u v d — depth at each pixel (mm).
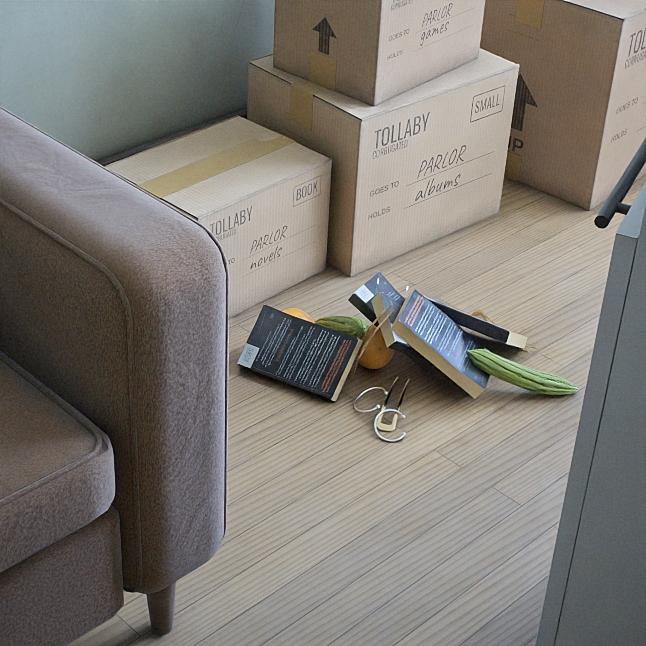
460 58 2465
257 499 1919
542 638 1210
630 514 1098
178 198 2186
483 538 1873
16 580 1376
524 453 2036
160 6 2371
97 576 1469
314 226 2378
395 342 2094
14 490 1298
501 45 2682
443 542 1862
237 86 2597
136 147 2466
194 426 1444
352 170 2328
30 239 1389
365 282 2430
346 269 2440
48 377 1464
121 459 1427
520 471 2000
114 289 1315
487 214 2648
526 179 2773
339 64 2321
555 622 1193
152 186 2216
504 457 2026
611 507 1103
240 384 2150
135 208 1394
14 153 1486
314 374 2129
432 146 2430
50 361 1443
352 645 1695
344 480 1964
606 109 2575
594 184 2666
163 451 1426
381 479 1969
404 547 1850
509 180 2797
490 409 2126
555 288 2443
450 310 2210
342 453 2016
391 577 1800
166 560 1515
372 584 1787
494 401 2144
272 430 2055
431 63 2395
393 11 2239
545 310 2379
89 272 1332
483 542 1866
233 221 2204
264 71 2425
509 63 2502
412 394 2150
